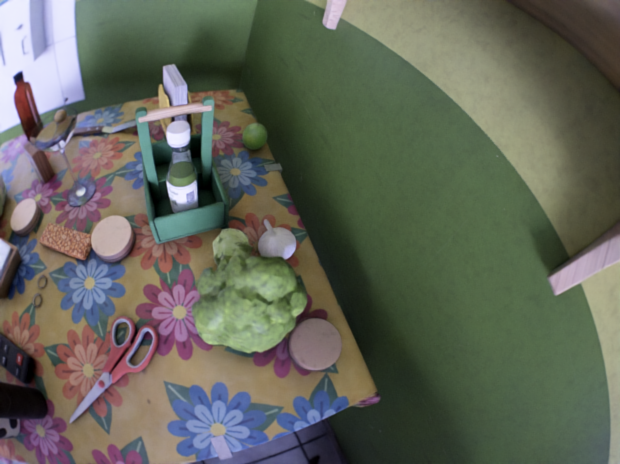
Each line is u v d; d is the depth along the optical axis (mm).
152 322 314
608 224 124
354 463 732
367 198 458
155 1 530
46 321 245
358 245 511
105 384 239
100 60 609
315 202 632
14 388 129
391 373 478
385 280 456
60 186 357
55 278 283
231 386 304
